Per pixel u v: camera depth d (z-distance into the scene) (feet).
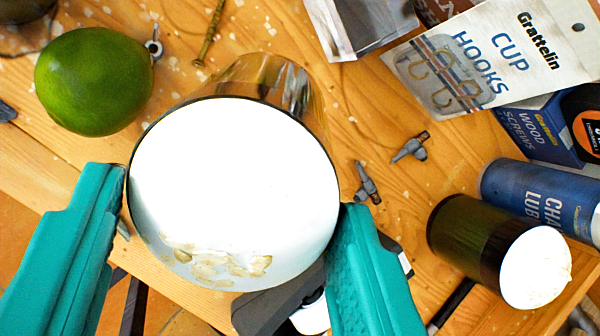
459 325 1.559
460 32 1.031
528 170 1.294
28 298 0.284
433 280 1.477
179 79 1.078
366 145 1.288
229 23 1.090
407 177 1.358
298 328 1.154
